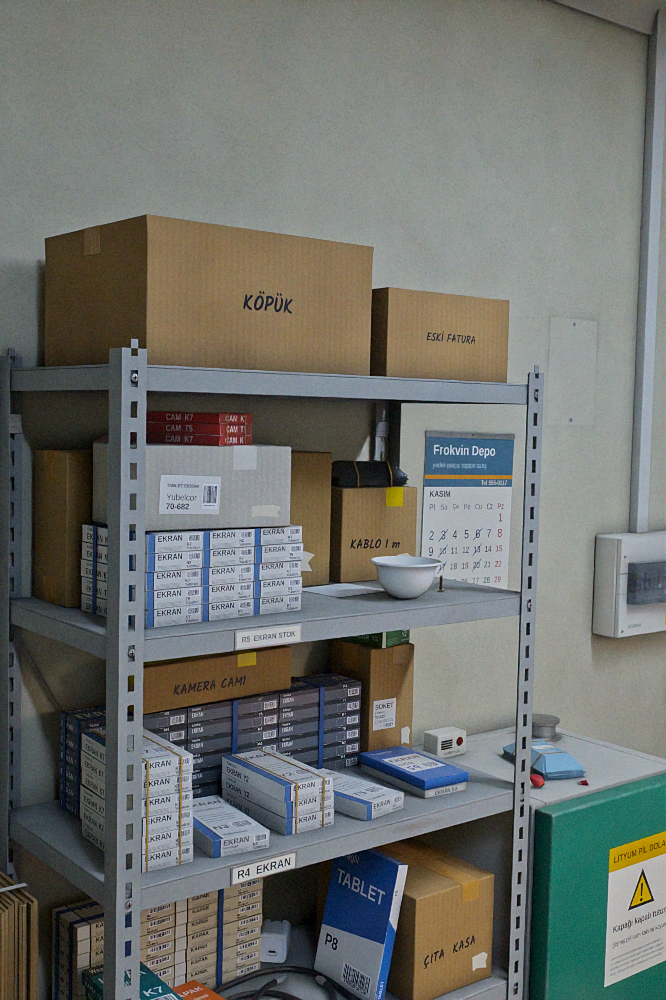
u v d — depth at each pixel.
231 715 1.964
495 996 2.026
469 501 2.472
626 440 2.787
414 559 1.982
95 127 1.893
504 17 2.443
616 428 2.761
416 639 2.409
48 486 1.799
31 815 1.837
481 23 2.404
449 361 1.892
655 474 2.866
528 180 2.521
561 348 2.623
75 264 1.706
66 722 1.852
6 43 1.793
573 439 2.669
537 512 2.001
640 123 2.739
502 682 2.578
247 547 1.716
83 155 1.884
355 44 2.207
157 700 1.872
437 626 2.444
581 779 2.218
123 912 1.553
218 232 1.617
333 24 2.172
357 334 1.787
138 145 1.943
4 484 1.807
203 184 2.025
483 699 2.545
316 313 1.734
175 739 1.901
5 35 1.792
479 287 2.452
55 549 1.784
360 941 1.980
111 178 1.917
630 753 2.400
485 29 2.412
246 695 1.991
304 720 2.060
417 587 1.896
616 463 2.770
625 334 2.758
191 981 1.875
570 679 2.720
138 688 1.543
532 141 2.520
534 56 2.506
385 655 2.151
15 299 1.830
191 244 1.592
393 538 2.150
